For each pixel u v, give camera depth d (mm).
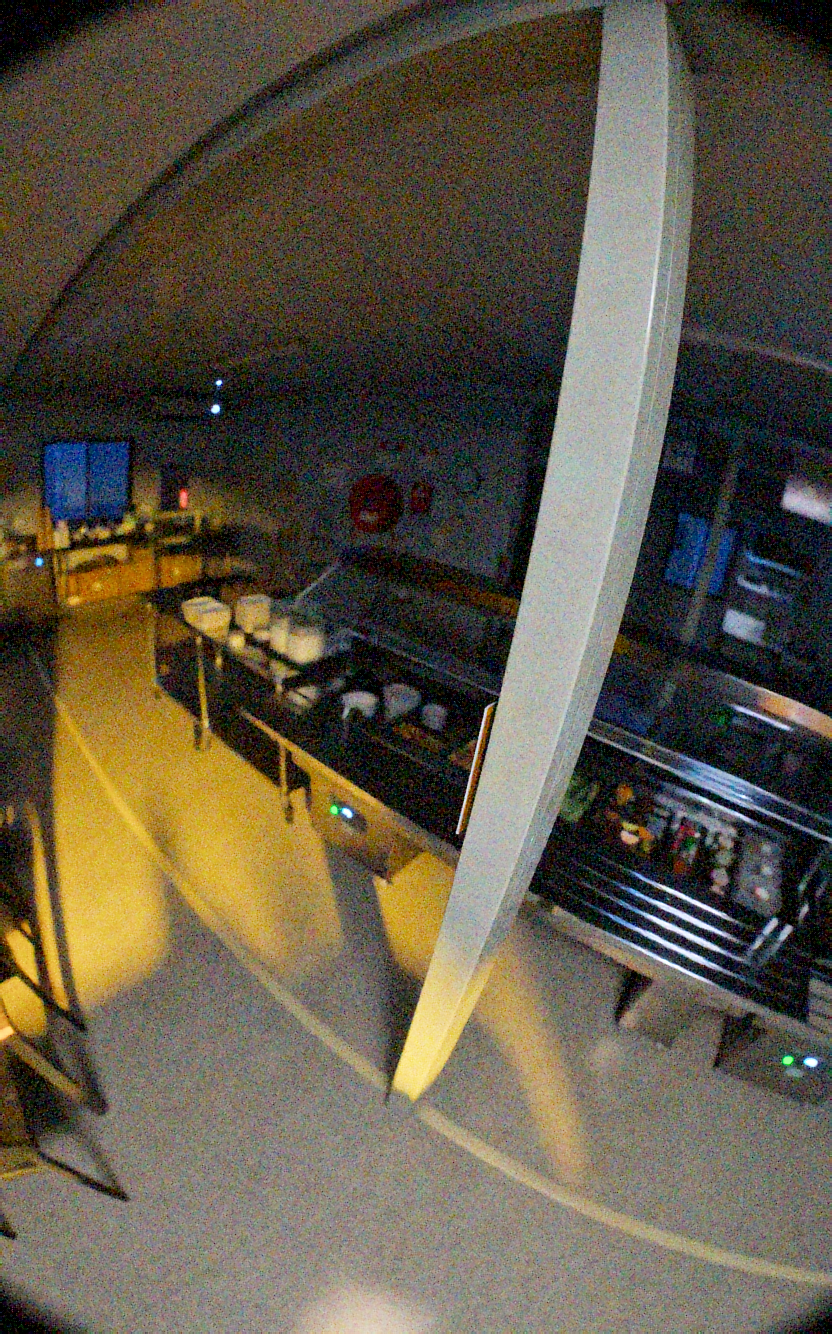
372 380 3773
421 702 2502
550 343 2033
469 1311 537
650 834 1605
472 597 1699
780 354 1155
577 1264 671
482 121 515
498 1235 791
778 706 1153
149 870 1956
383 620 4688
